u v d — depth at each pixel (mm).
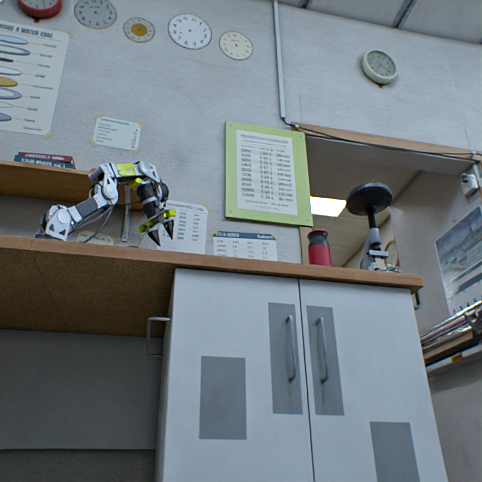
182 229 1819
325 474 936
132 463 1418
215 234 1843
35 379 1433
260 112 2199
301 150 2128
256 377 992
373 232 1373
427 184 2791
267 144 2097
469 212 2385
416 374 1081
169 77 2166
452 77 2663
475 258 2316
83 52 2115
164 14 2351
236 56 2331
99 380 1473
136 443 1417
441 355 2531
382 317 1129
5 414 1373
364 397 1027
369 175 2918
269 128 2144
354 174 2907
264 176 2011
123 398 1465
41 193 1706
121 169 1439
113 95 2043
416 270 2837
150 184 1532
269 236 1897
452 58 2743
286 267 1113
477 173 2371
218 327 1022
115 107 2016
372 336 1100
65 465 1376
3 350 1449
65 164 1625
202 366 976
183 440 904
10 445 1341
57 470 1366
